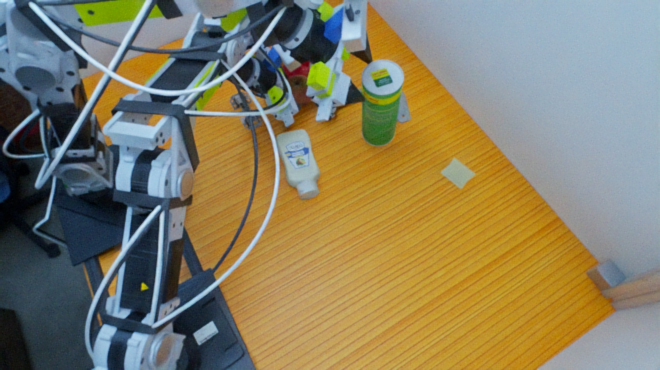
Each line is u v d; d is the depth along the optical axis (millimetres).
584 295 703
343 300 708
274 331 687
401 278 723
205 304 680
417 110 887
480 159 829
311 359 666
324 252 747
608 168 614
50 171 401
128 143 446
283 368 661
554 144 693
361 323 690
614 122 568
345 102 556
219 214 785
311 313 699
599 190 650
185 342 609
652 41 471
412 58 955
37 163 1886
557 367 599
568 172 694
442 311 696
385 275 726
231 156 843
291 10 478
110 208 740
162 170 473
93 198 693
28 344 1526
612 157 598
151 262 508
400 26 960
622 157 583
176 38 991
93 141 640
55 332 1544
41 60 433
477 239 753
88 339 456
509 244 747
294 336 683
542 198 788
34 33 399
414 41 936
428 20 849
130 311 518
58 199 766
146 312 509
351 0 490
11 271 1655
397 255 742
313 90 544
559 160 700
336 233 763
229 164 835
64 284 1628
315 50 519
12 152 1435
